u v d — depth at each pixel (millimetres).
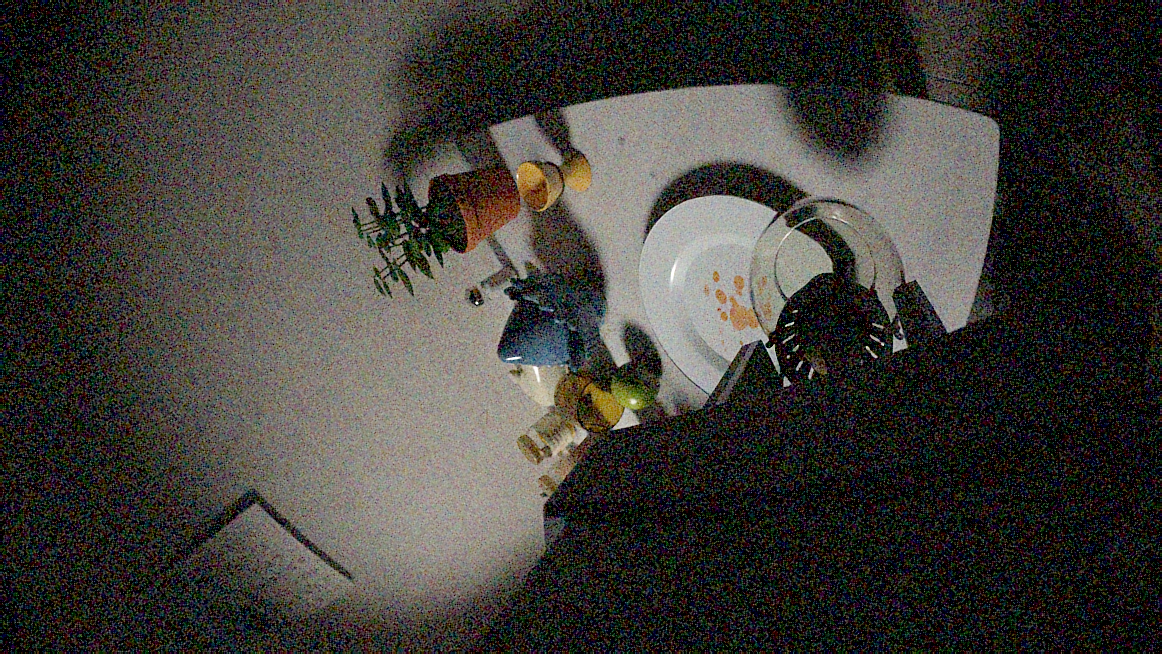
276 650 517
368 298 511
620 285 412
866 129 152
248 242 364
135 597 259
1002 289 386
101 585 202
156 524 320
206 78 229
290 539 501
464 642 952
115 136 159
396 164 466
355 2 311
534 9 481
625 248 375
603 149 321
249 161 325
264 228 374
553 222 439
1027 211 334
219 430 396
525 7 470
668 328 366
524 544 964
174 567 335
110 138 153
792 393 52
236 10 203
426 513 710
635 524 54
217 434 394
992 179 100
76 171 124
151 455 312
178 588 338
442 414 666
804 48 311
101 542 223
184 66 195
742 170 236
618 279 409
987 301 414
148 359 294
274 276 405
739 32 358
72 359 188
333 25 312
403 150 464
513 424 791
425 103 454
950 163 119
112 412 254
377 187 461
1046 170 243
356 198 447
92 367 220
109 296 227
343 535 590
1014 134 279
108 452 250
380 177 458
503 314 684
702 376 362
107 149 156
